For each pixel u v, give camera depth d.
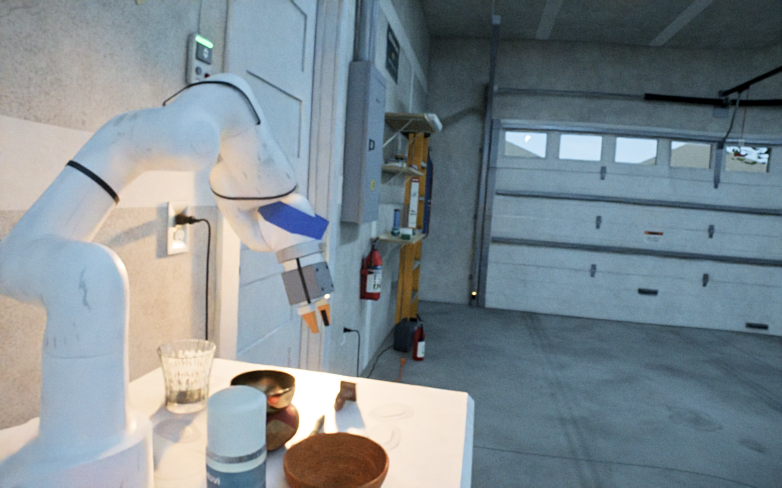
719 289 4.875
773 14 4.017
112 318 0.458
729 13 3.944
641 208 4.953
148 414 0.684
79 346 0.438
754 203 4.742
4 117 0.671
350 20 2.282
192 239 1.164
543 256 5.172
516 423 2.567
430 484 0.571
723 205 4.799
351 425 0.708
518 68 5.102
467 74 5.201
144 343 1.010
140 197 0.965
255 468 0.395
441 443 0.672
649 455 2.259
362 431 0.692
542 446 2.328
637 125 4.938
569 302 5.164
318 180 2.162
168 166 0.549
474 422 2.551
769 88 4.681
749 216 4.761
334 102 2.125
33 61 0.705
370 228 3.067
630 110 4.938
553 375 3.337
